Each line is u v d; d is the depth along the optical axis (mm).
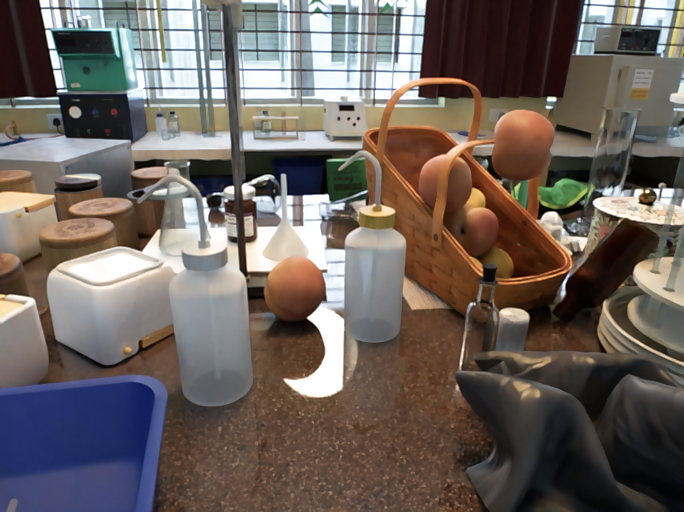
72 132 2645
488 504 378
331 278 792
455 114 3432
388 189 798
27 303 492
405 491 407
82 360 570
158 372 553
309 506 392
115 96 2607
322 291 633
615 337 572
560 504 386
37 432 408
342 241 947
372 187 848
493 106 3447
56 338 599
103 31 2457
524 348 611
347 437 465
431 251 719
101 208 839
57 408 408
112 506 384
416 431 473
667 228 676
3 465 407
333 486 411
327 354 593
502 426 388
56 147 2051
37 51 2822
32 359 501
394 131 888
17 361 483
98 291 533
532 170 624
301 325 654
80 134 2655
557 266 698
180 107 3164
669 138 3325
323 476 421
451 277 682
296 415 492
